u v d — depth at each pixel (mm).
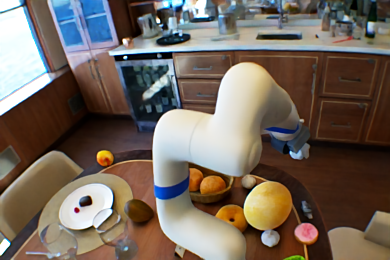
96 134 2688
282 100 394
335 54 1506
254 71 323
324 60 1555
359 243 836
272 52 1647
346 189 1616
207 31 2151
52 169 1056
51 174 1054
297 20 1962
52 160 1051
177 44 1897
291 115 506
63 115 2587
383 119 1633
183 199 450
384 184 1577
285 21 1916
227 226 419
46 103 2355
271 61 1687
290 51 1602
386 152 1834
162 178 406
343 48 1447
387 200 1462
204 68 1843
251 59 1727
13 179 2027
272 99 342
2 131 1906
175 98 2094
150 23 2146
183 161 399
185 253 664
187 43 1881
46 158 1036
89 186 914
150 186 904
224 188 806
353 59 1480
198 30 2235
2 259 670
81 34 2267
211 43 1791
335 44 1490
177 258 653
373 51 1385
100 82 2561
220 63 1822
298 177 1790
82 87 2696
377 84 1511
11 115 1984
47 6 2389
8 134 1966
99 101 2738
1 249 1499
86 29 2215
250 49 1706
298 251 617
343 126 1738
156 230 740
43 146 2356
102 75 2494
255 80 317
